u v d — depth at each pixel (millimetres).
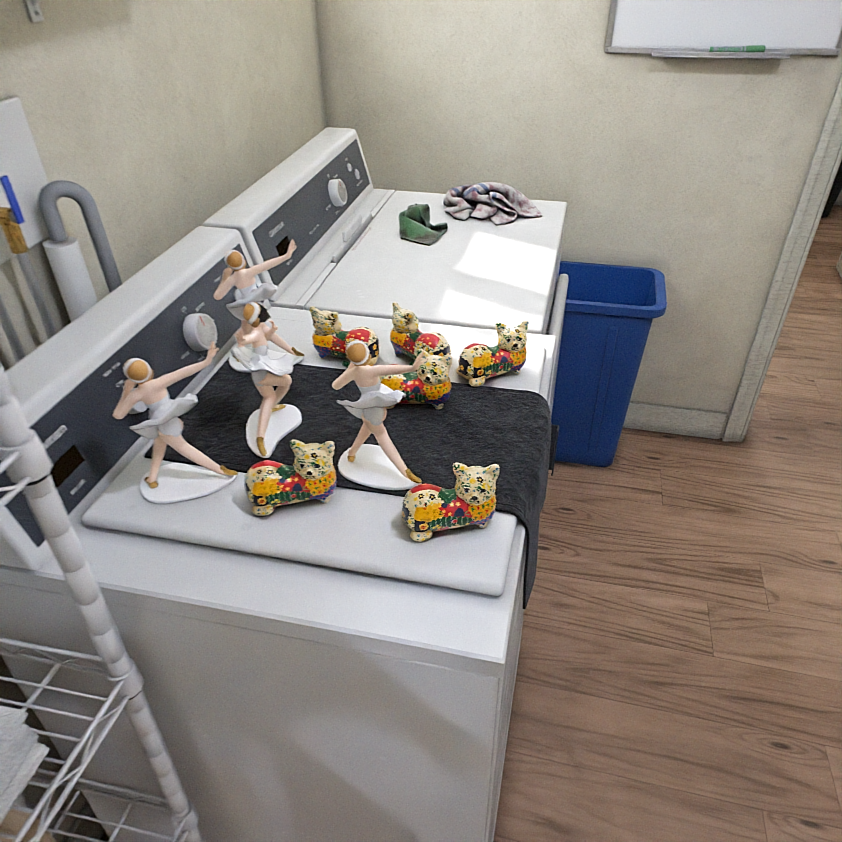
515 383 1091
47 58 1061
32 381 869
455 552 809
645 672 1741
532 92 1971
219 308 1190
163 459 947
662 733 1616
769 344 2235
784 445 2451
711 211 2048
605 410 2214
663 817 1473
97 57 1162
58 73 1085
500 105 2009
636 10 1799
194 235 1244
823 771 1550
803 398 2677
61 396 872
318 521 852
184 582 804
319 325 1111
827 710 1662
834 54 1760
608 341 2052
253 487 839
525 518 868
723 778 1536
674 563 2023
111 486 907
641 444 2463
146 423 808
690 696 1690
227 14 1532
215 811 1108
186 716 945
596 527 2140
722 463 2377
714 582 1967
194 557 834
